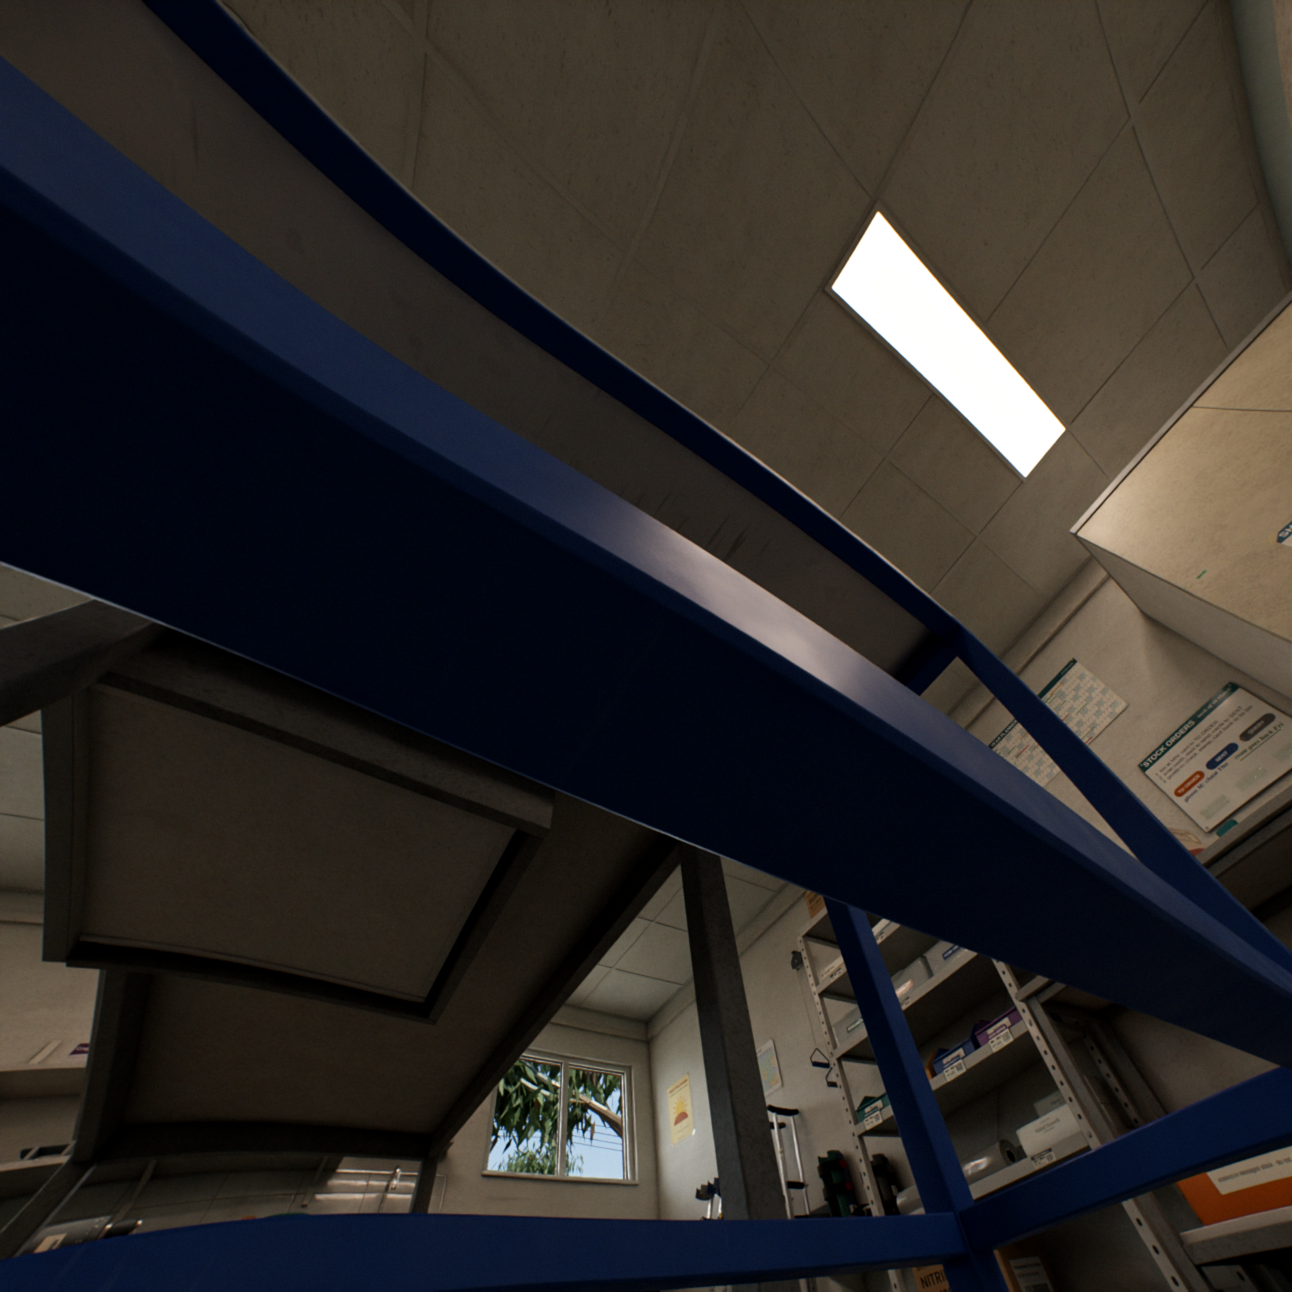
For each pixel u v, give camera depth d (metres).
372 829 0.648
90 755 0.535
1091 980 0.126
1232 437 1.680
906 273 1.880
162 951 0.714
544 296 1.781
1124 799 0.456
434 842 0.675
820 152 1.674
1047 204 1.837
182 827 0.603
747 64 1.558
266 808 0.606
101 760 0.539
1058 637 2.722
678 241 1.747
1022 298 1.985
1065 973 0.121
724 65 1.553
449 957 0.877
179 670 0.507
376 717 0.620
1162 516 1.787
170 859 0.627
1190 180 1.879
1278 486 1.516
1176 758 2.028
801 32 1.548
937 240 1.845
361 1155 1.349
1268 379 1.661
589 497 0.064
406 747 0.617
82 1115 1.025
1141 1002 0.141
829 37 1.560
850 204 1.755
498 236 1.674
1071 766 0.510
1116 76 1.711
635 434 0.548
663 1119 3.946
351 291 0.444
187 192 0.410
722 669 0.062
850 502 2.393
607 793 0.070
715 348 1.958
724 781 0.071
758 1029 3.500
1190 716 2.048
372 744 0.590
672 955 4.149
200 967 0.732
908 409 2.182
